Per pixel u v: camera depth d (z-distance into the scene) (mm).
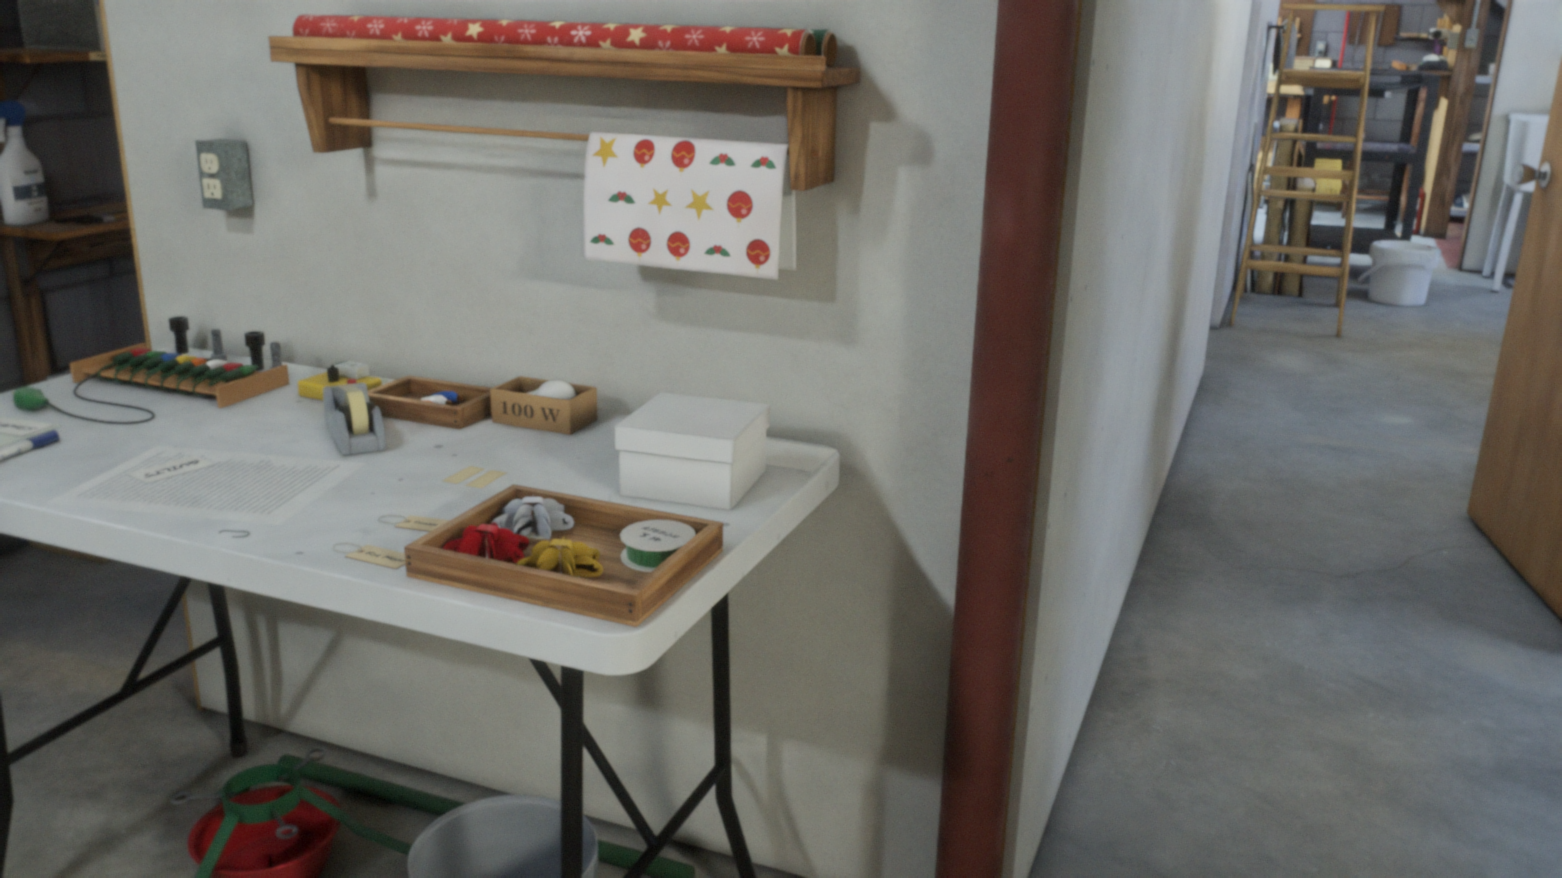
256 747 2326
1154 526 3427
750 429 1539
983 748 1681
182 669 2588
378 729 2267
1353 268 7045
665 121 1719
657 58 1546
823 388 1743
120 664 2602
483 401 1813
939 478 1716
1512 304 3335
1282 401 4571
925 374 1681
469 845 1737
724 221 1607
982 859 1738
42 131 3036
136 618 2794
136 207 2130
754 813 1999
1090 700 2551
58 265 3101
